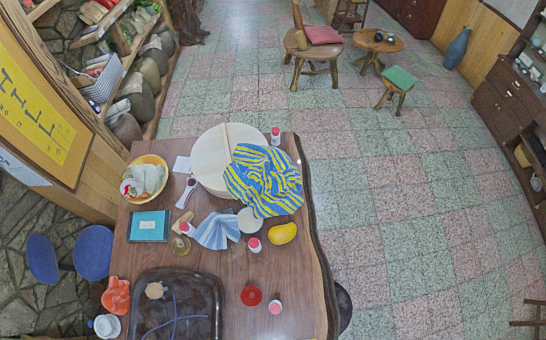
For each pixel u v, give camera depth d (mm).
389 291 1229
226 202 910
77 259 1002
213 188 830
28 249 732
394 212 1551
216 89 2458
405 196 1614
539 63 1244
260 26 3296
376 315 1150
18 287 653
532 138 1400
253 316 655
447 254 1298
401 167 1766
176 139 1116
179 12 2641
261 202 826
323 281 712
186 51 3012
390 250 1392
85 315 1049
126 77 1764
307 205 883
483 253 1233
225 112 2243
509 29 1522
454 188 1595
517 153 1553
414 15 2853
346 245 1453
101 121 1298
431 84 2377
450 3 2335
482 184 1573
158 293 646
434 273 1240
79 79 1155
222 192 843
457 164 1724
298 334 609
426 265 1285
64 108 955
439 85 2366
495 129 1785
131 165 964
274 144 1049
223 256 785
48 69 826
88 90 1246
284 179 819
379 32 2228
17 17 579
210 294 667
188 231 776
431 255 1320
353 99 2256
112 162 1399
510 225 1299
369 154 1865
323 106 2216
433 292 1164
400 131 1986
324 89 2360
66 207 1134
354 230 1509
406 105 2180
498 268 1128
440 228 1423
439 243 1359
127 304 668
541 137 1354
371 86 2366
